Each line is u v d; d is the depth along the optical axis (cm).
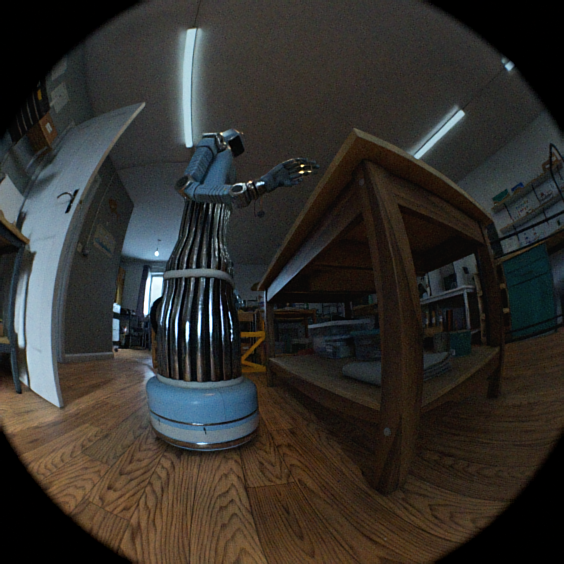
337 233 60.7
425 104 110.9
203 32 49.7
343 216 57.0
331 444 57.3
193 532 12.2
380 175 43.0
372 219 42.2
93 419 43.7
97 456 23.4
